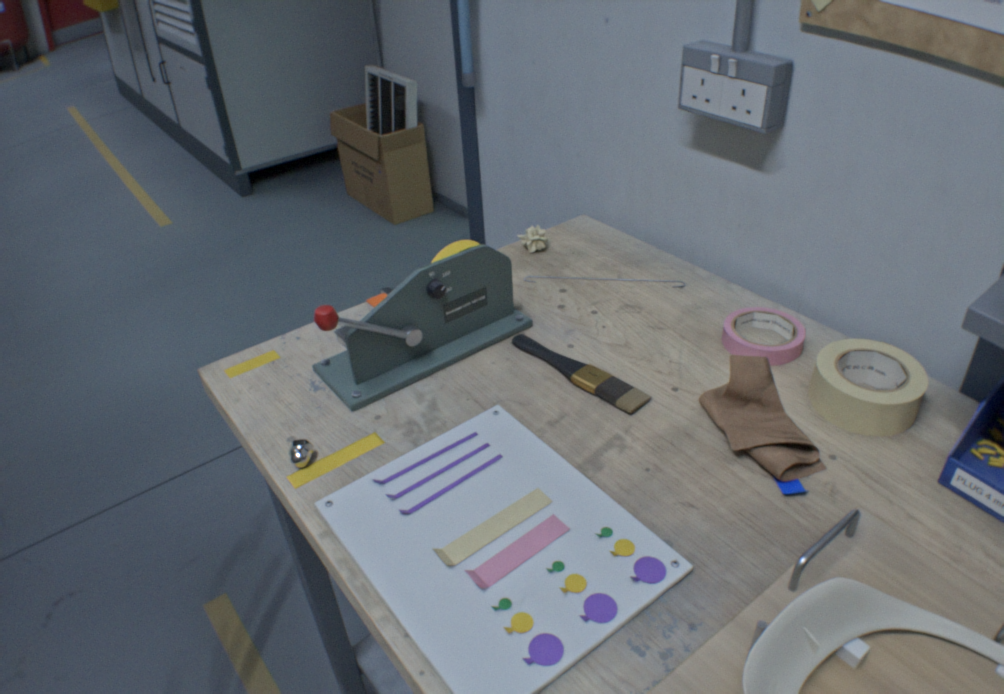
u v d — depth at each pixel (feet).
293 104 11.924
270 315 8.986
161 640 5.297
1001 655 1.731
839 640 1.798
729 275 3.617
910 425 2.611
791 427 2.553
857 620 1.832
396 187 10.662
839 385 2.593
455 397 2.884
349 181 11.677
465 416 2.786
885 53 2.561
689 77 3.160
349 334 2.783
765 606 1.985
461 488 2.444
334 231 10.851
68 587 5.691
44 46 24.635
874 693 1.739
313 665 5.114
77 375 8.131
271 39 11.230
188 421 7.387
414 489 2.451
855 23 2.578
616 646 1.975
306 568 3.777
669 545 2.244
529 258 3.805
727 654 1.874
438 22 10.121
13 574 5.775
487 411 2.764
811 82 2.863
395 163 10.473
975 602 1.918
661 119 3.577
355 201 11.721
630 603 2.053
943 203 2.613
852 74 2.706
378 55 12.423
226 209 11.689
